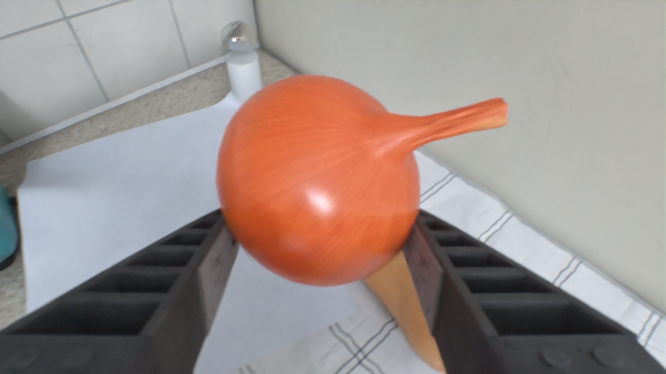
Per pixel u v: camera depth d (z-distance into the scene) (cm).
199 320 9.8
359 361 25.0
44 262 29.1
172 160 37.0
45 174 35.0
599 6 21.1
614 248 27.7
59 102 38.9
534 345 6.9
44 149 38.1
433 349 21.1
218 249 11.2
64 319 8.1
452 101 32.3
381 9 33.0
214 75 46.8
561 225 30.2
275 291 28.1
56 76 37.3
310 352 25.3
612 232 27.2
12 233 27.9
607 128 24.0
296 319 26.8
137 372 6.5
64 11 34.7
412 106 36.2
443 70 31.4
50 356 6.5
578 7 21.9
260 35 50.8
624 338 7.1
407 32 32.2
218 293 11.2
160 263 10.5
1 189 29.7
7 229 27.4
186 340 8.8
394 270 24.6
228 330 26.2
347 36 38.0
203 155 37.4
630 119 22.7
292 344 25.7
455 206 33.5
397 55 34.3
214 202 33.6
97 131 39.9
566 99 25.0
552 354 6.6
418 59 32.8
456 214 32.9
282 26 45.8
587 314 7.9
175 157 37.2
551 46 24.1
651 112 21.7
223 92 44.5
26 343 6.8
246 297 27.8
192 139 39.0
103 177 35.2
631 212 25.5
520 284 9.5
